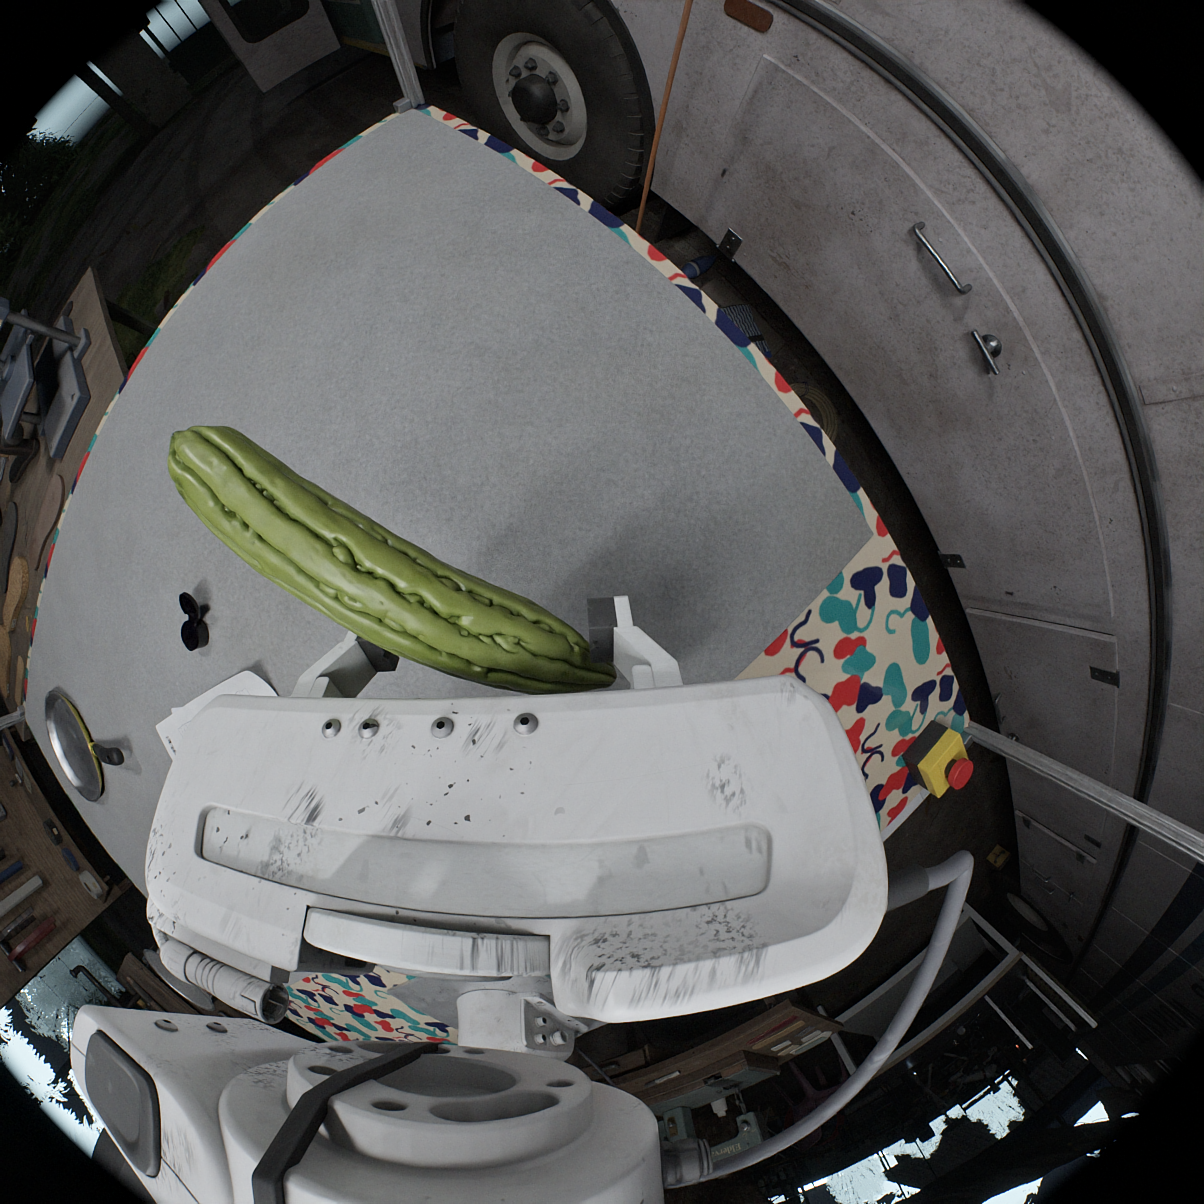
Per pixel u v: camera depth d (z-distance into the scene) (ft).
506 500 1.116
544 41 1.186
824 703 0.298
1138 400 0.605
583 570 1.159
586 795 0.259
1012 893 4.504
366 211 0.908
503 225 0.972
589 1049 5.271
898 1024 0.190
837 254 1.560
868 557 1.228
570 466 1.114
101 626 1.027
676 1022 5.244
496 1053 0.204
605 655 0.450
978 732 1.316
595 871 0.227
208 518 0.280
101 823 1.154
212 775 0.249
